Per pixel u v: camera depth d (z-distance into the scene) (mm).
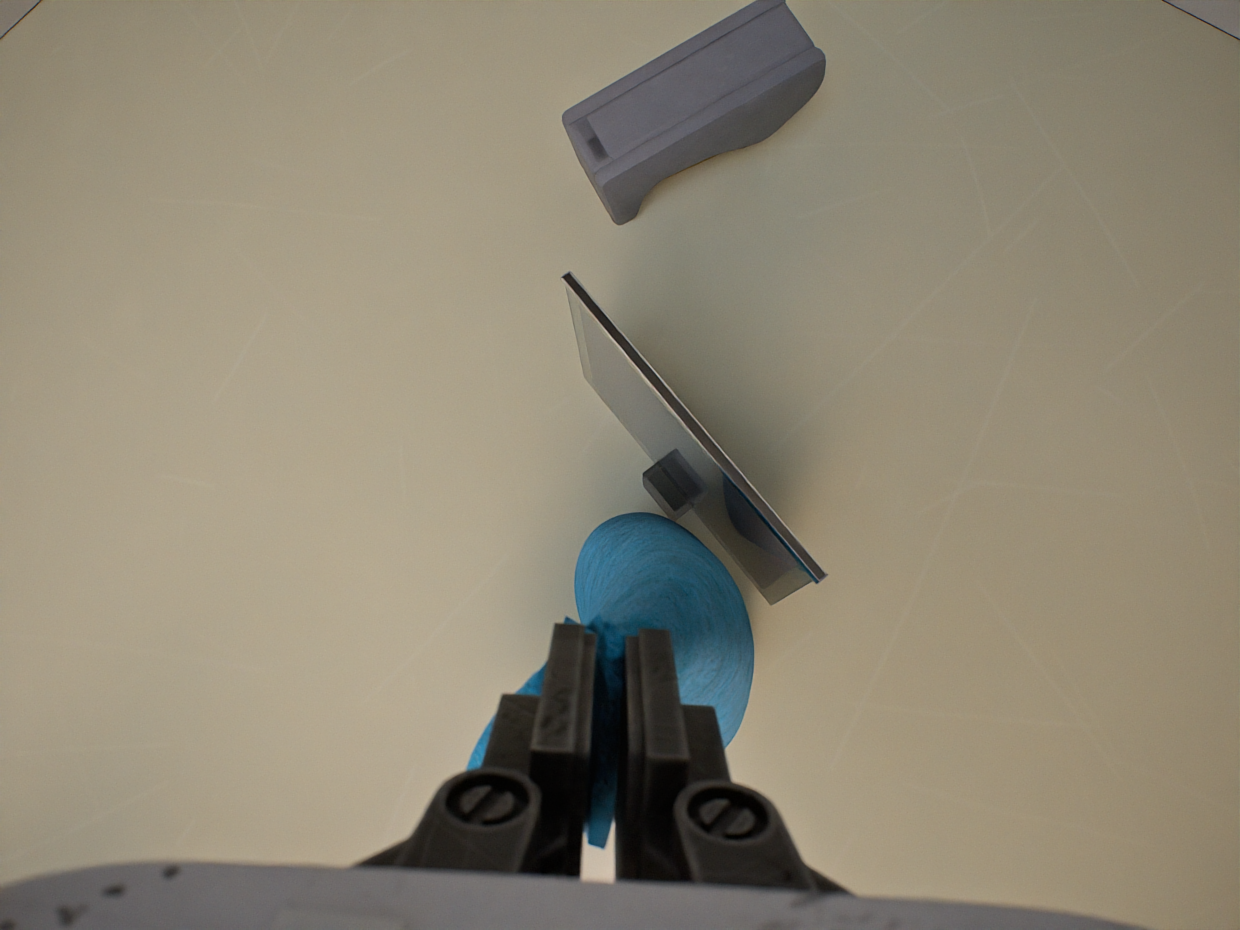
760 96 457
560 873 91
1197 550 451
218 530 472
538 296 505
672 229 515
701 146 474
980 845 414
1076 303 493
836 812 421
